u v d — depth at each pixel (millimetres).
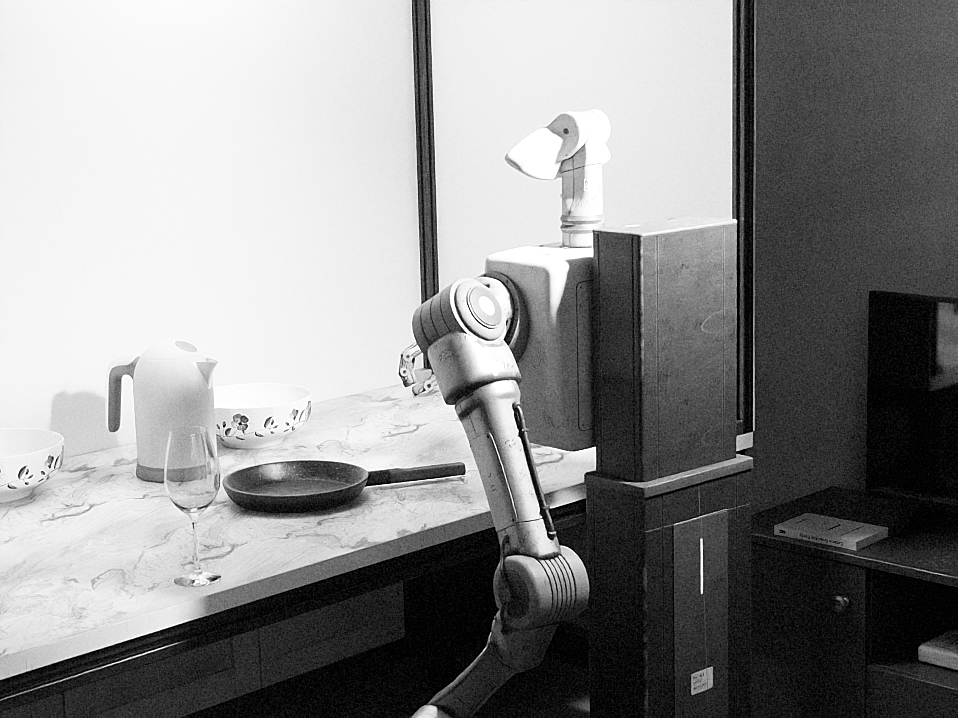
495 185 3976
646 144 3668
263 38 3749
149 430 3313
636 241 2498
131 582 2738
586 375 2622
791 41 4022
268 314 3841
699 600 2642
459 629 4191
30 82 3378
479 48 3946
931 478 3711
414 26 4031
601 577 2626
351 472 3251
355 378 4037
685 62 3570
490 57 3928
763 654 3797
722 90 3519
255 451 3538
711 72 3531
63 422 3512
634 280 2511
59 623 2562
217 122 3690
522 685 4339
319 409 3898
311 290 3917
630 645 2602
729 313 2634
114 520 3079
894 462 3765
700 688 2668
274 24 3765
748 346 3556
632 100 3676
